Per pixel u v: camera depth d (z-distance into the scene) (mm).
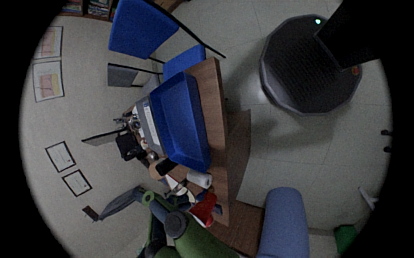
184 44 930
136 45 349
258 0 377
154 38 332
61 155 394
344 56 136
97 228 504
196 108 178
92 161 680
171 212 55
